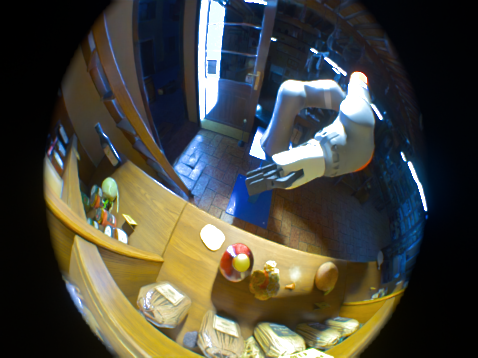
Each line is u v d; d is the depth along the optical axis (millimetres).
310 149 195
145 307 97
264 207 1436
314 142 206
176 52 5773
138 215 356
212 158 1743
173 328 175
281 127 632
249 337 198
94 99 229
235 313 250
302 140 2408
